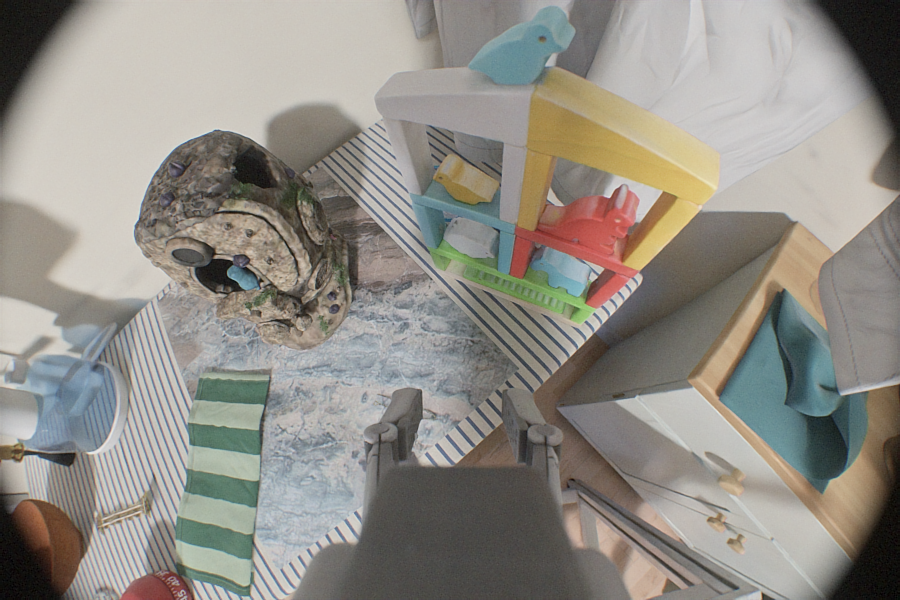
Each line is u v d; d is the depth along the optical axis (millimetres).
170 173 147
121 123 213
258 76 271
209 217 148
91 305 295
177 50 206
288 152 359
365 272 303
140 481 253
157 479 252
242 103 280
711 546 587
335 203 340
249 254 177
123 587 214
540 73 90
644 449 557
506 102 100
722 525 407
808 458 228
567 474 945
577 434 985
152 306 328
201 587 213
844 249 144
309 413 260
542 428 101
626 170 102
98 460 265
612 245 151
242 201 156
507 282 259
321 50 292
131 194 260
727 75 104
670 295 678
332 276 264
